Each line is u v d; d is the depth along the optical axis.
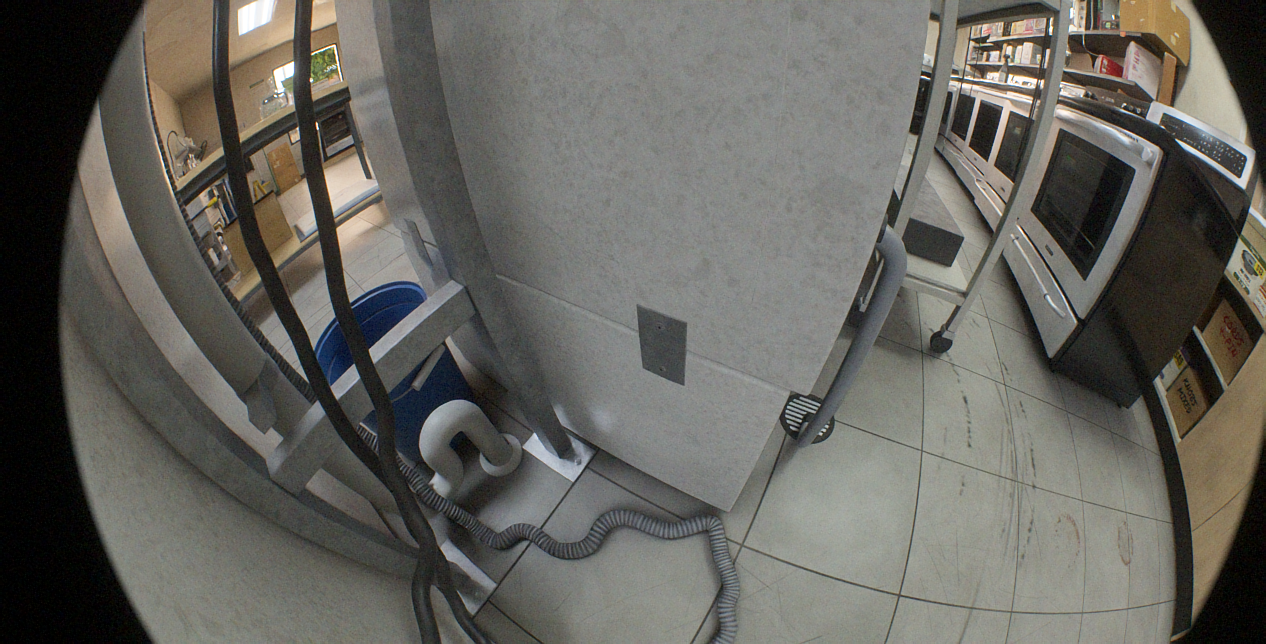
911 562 0.438
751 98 0.154
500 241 0.358
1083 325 0.557
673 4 0.136
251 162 2.695
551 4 0.159
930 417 0.667
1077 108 0.492
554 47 0.181
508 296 0.430
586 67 0.182
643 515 0.541
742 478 0.423
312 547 0.188
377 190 1.413
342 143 4.102
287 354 0.802
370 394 0.217
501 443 0.598
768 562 0.486
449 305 0.327
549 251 0.323
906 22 0.093
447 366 0.597
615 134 0.207
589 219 0.267
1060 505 0.400
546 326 0.423
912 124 3.494
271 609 0.067
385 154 0.389
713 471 0.451
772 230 0.199
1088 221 0.729
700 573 0.480
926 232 0.736
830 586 0.438
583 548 0.489
